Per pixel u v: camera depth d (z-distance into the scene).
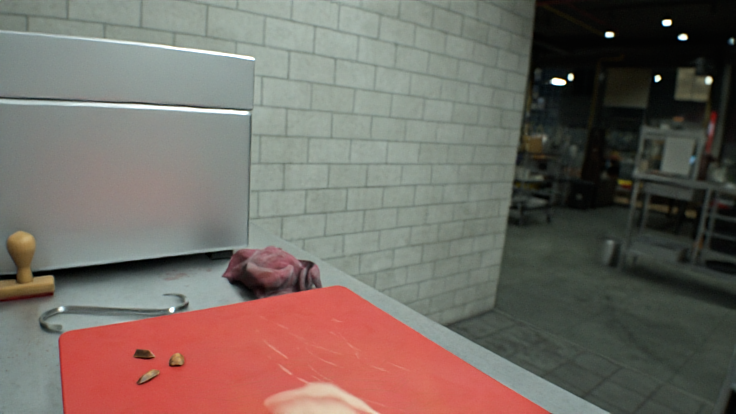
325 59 1.623
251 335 0.392
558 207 6.838
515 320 2.554
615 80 7.272
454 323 2.460
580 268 3.674
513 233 4.799
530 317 2.609
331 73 1.651
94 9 1.146
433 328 0.489
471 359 0.428
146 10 1.229
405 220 2.060
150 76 0.541
